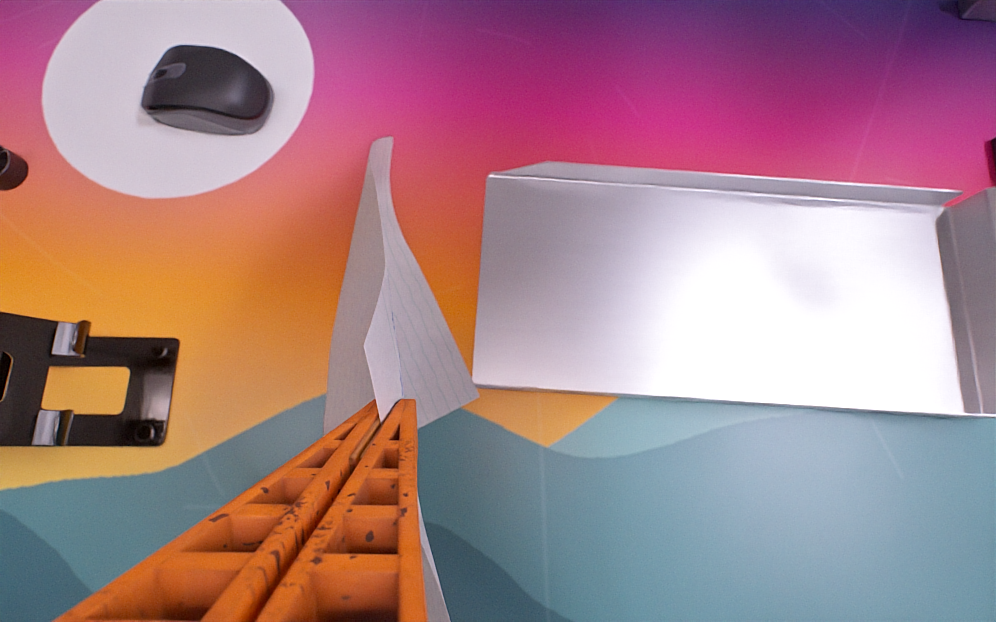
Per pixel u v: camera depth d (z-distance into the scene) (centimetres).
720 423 37.1
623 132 42.6
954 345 39.0
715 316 38.9
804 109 43.8
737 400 35.1
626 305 38.9
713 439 36.8
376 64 43.3
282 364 37.0
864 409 35.8
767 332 38.8
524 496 35.5
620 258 39.8
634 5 45.7
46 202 39.4
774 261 40.2
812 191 40.8
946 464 37.0
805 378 38.0
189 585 7.0
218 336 37.4
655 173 39.6
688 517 35.5
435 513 35.0
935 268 40.5
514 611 33.7
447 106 42.6
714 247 40.3
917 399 37.9
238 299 38.1
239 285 38.3
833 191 40.6
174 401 36.2
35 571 33.3
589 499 35.6
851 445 37.1
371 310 24.4
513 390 37.2
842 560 35.2
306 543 7.5
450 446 36.1
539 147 42.0
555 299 38.8
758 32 45.5
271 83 42.5
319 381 36.8
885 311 39.5
